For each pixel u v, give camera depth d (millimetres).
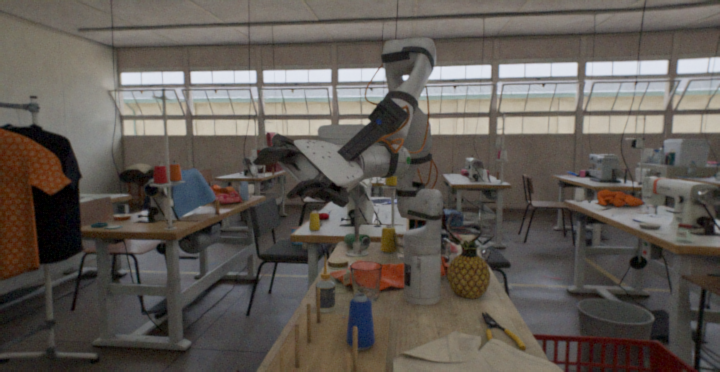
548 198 6663
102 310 2314
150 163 7393
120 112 7299
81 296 3081
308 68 6897
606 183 4317
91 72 6685
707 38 6195
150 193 2406
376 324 943
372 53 6763
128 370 2099
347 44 6783
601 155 4433
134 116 7327
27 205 1801
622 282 3339
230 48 7027
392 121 598
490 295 1158
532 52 6482
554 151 6584
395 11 5182
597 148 6507
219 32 6199
